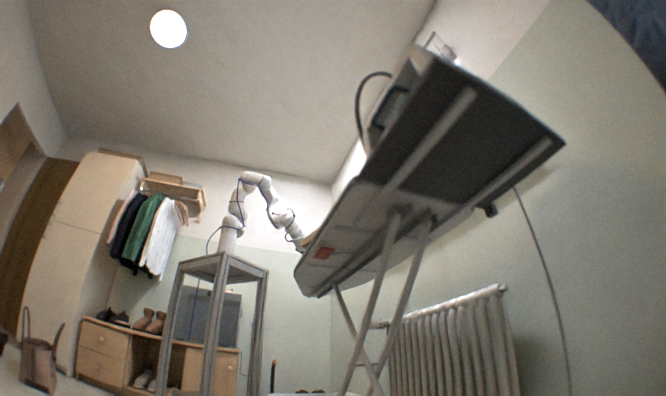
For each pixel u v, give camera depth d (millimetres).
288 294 2177
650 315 243
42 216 1420
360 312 1635
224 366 1360
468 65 993
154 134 2240
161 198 1824
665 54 127
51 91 1462
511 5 717
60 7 825
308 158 2676
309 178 2968
